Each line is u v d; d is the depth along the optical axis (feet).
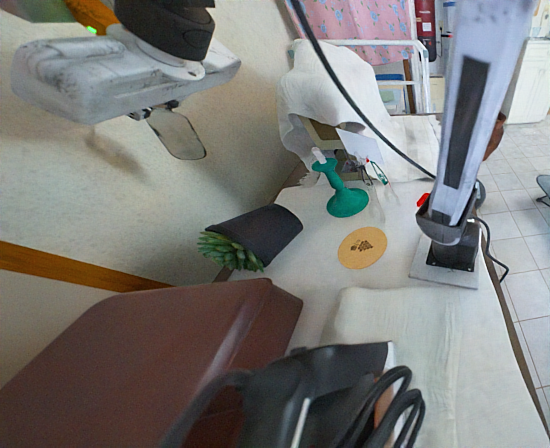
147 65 0.644
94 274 0.832
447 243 0.819
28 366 0.537
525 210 4.751
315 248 1.203
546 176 4.596
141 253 1.006
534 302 3.240
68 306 0.740
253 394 0.364
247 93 1.733
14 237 0.705
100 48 0.544
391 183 1.665
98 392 0.504
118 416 0.476
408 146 2.082
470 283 1.027
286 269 1.103
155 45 0.629
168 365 0.545
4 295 0.633
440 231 0.748
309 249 1.199
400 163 1.846
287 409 0.395
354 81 1.572
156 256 1.059
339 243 1.232
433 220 0.719
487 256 1.191
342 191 1.358
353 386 0.569
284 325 0.831
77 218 0.835
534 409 0.729
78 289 0.764
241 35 1.736
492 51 0.323
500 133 5.292
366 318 0.918
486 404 0.735
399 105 3.510
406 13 2.588
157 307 0.648
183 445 0.465
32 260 0.707
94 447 0.442
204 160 1.339
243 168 1.618
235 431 0.568
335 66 1.484
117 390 0.508
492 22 0.297
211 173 1.374
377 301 0.977
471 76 0.363
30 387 0.508
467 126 0.441
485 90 0.371
